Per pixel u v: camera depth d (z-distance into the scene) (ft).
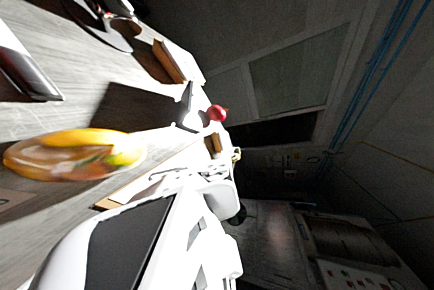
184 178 0.186
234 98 4.697
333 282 2.214
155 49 0.629
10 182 0.231
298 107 4.671
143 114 0.532
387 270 3.065
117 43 0.472
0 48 0.228
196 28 3.262
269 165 8.783
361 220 4.194
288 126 19.340
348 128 5.104
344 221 4.063
